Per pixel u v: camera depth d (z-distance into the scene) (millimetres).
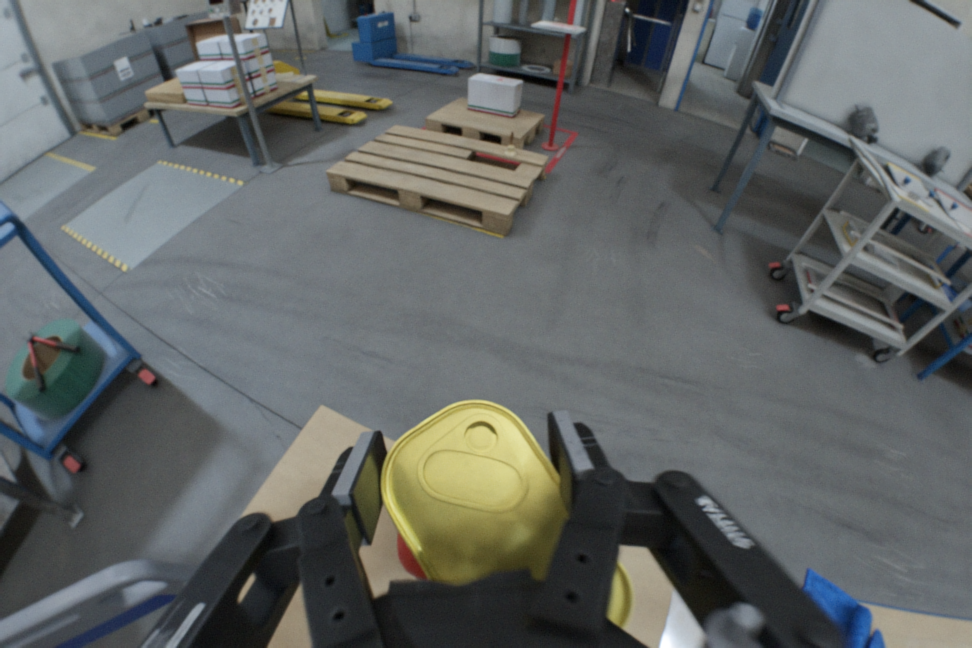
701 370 1537
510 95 2647
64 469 947
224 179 2238
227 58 1968
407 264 1798
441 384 1393
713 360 1578
